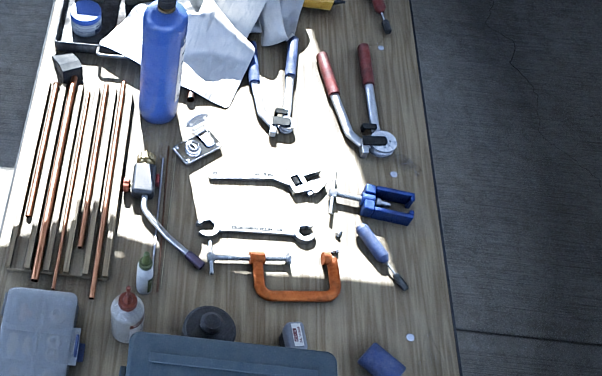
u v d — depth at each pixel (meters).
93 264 1.082
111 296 1.065
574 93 2.285
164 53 1.073
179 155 1.187
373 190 1.141
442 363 1.023
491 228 2.016
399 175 1.192
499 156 2.148
